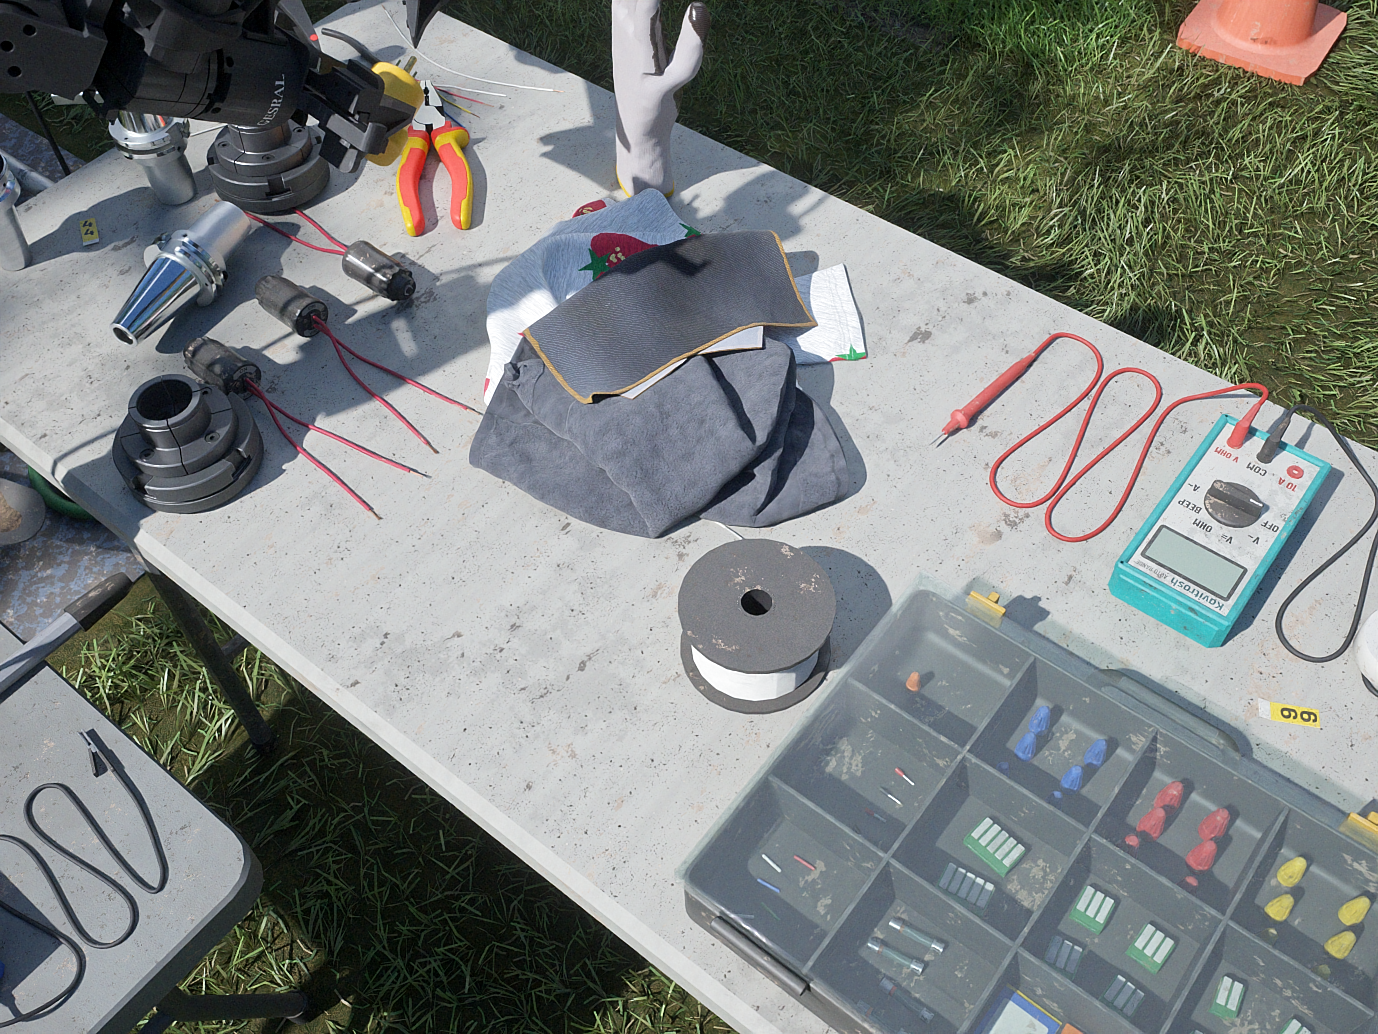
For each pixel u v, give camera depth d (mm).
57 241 1113
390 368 1013
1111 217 2204
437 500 933
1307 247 2148
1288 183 2223
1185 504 871
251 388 994
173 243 1023
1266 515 864
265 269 1085
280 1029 1433
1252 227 2180
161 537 919
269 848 1561
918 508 918
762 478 905
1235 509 862
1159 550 848
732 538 906
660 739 814
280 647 866
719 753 807
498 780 800
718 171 1147
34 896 959
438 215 1121
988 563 888
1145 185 2252
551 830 780
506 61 1255
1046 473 934
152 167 1102
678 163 1155
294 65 747
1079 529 903
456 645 859
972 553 893
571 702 832
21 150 2388
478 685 841
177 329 1045
